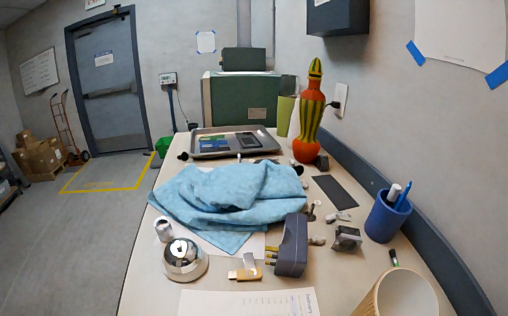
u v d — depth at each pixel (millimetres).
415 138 303
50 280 962
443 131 225
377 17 302
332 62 568
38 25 1366
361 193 458
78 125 2410
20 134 1928
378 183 414
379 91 389
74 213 1630
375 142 441
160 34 1933
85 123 2423
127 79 2271
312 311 228
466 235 171
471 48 107
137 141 2806
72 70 1931
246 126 824
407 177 337
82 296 931
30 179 2097
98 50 1950
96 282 1047
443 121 221
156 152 2616
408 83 289
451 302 154
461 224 186
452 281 168
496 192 114
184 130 2710
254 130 835
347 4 319
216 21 1925
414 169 315
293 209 383
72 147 2585
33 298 786
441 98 213
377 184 418
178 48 2073
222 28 1985
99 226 1510
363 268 276
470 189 171
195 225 363
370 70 401
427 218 265
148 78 2235
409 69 273
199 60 2195
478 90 125
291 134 657
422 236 266
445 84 194
